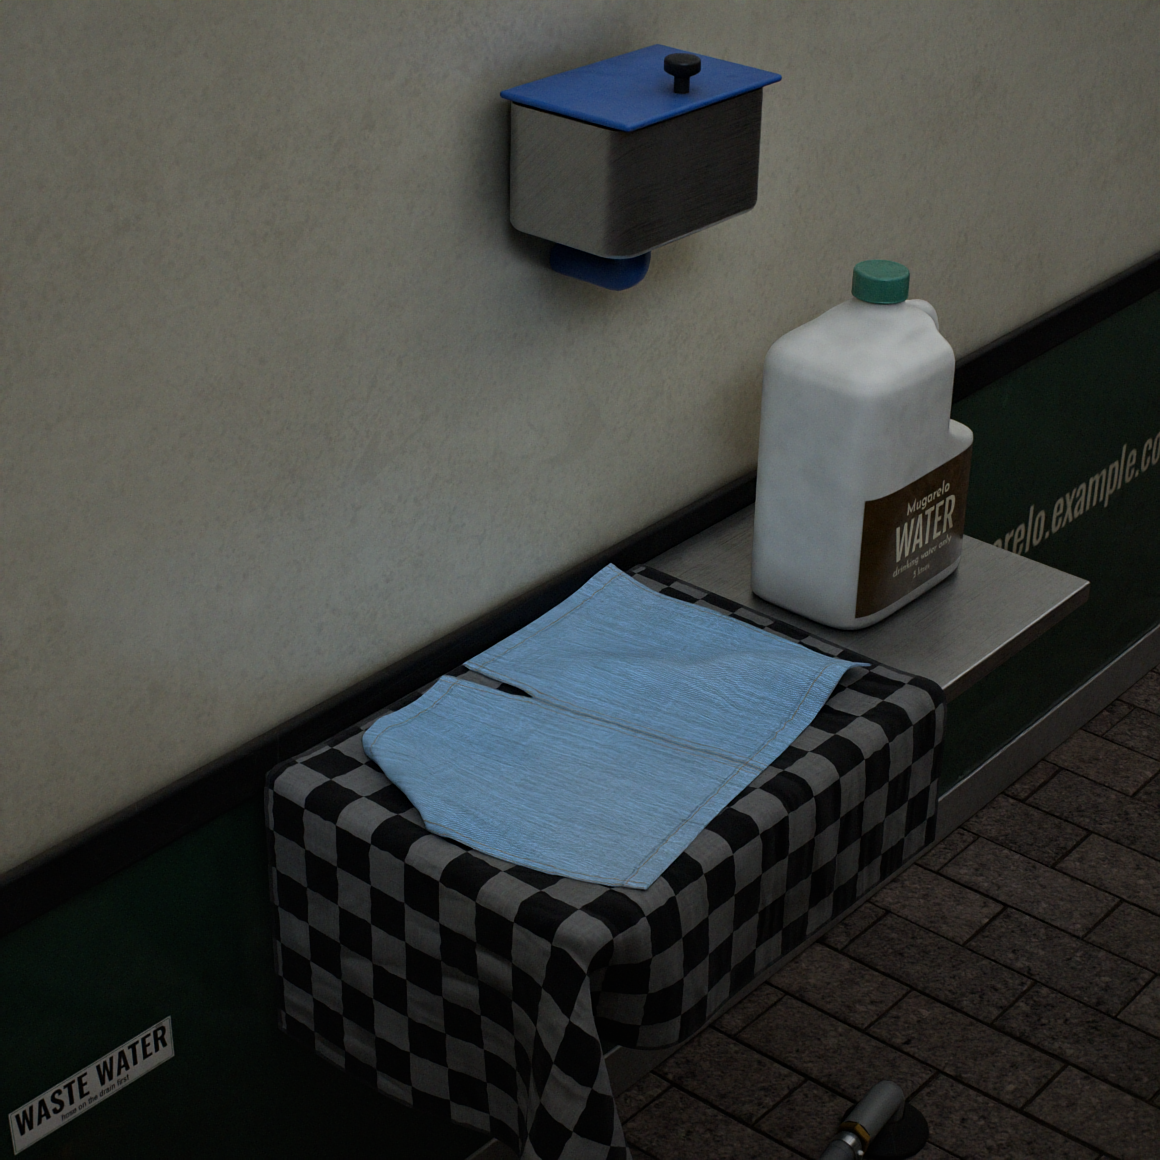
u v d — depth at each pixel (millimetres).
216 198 1537
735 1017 2474
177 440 1581
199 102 1497
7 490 1475
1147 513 2960
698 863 1651
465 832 1660
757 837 1697
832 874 1802
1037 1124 2327
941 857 2744
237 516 1652
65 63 1400
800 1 1992
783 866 1735
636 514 2046
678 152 1694
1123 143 2573
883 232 2222
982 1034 2454
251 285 1589
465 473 1840
